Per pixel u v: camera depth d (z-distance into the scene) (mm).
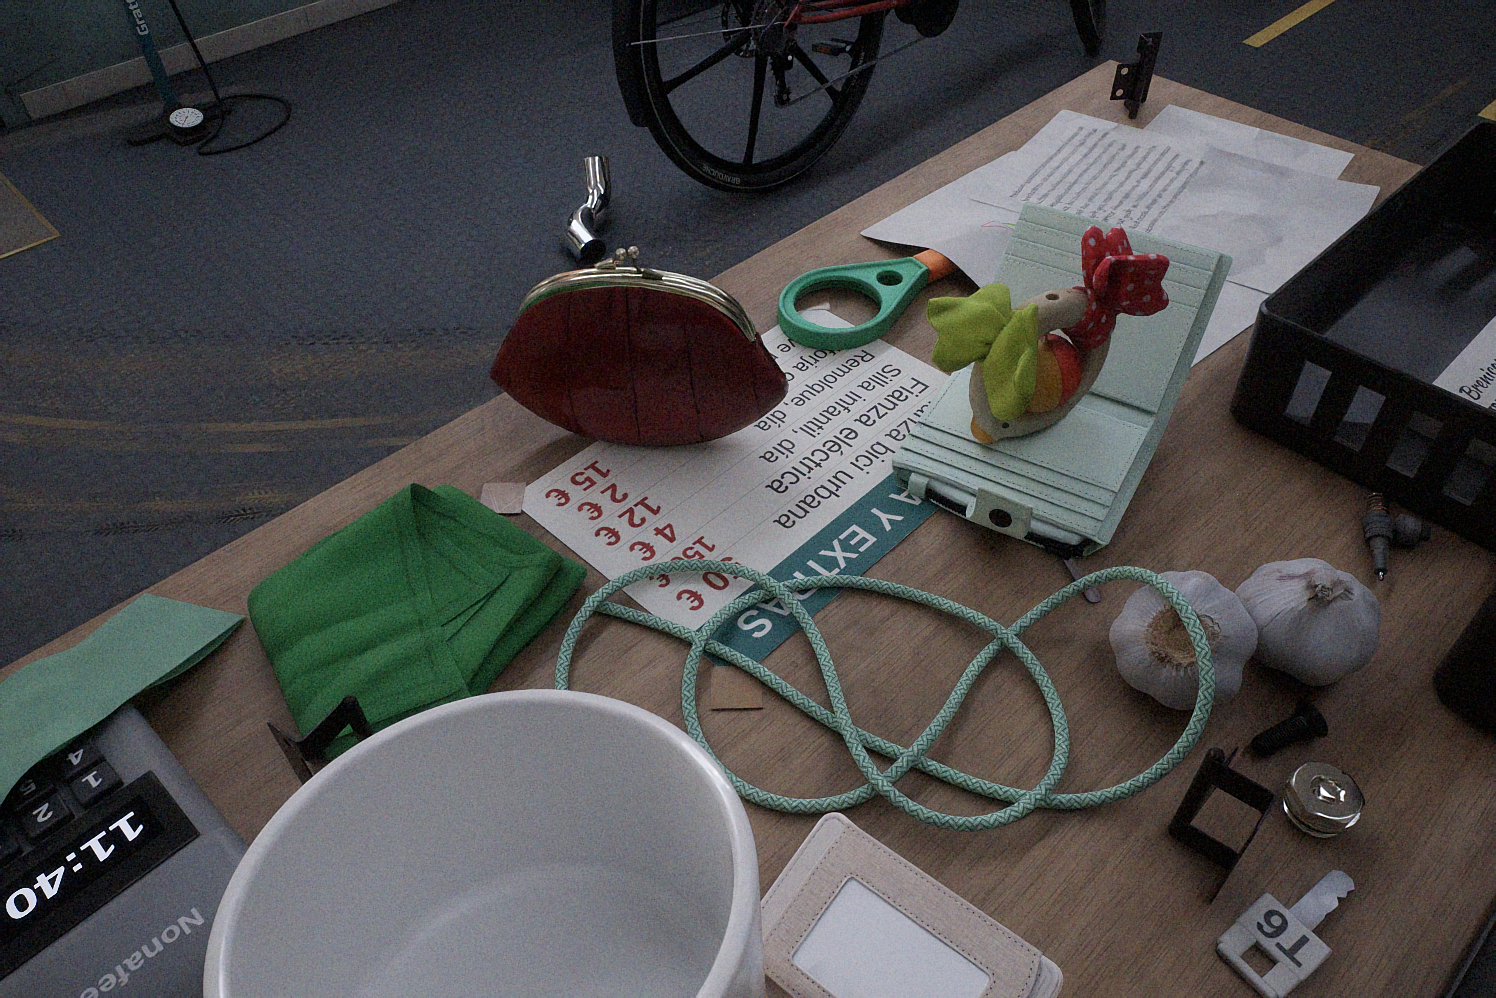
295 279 2278
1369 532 471
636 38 2090
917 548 481
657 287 467
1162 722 416
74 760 376
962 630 448
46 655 449
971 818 379
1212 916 363
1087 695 425
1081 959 354
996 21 3140
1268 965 351
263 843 276
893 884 345
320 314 2188
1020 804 382
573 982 324
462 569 457
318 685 411
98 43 2832
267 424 1953
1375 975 348
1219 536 482
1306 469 511
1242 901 366
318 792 290
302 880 290
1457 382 528
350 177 2576
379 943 328
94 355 2107
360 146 2683
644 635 450
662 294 469
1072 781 399
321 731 365
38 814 359
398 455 530
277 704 429
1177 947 356
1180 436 529
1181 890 369
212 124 2781
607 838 343
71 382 2049
